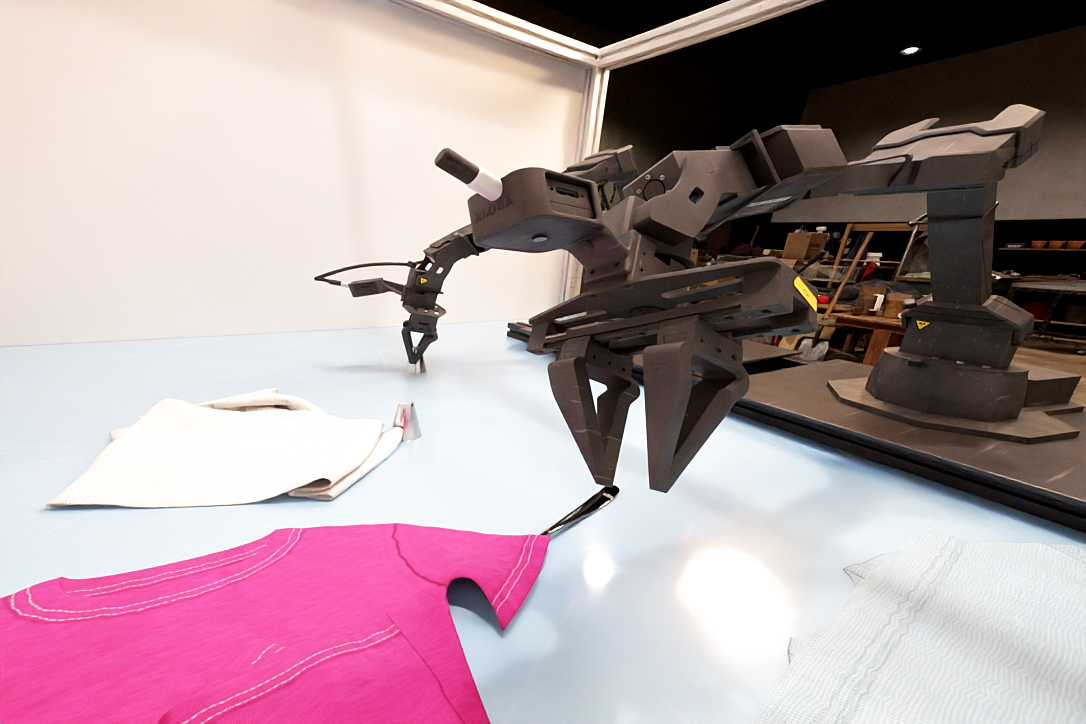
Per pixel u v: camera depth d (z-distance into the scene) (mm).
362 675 271
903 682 308
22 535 396
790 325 222
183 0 850
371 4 985
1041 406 708
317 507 432
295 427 551
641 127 8437
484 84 1142
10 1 769
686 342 218
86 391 674
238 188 943
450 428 607
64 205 836
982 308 606
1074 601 395
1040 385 693
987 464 523
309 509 429
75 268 862
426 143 1105
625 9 6942
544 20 6987
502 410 677
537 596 345
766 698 291
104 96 829
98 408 622
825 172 317
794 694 291
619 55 1193
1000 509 520
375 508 433
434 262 789
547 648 307
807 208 8901
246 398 583
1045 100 6862
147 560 369
